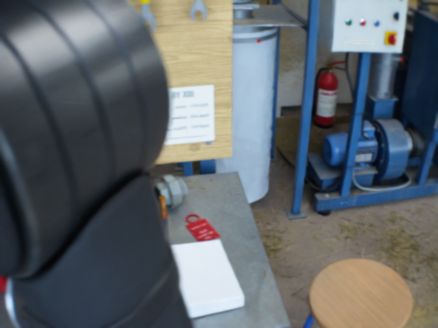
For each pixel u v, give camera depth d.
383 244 2.127
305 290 1.895
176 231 0.955
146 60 0.151
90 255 0.145
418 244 2.111
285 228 2.251
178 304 0.195
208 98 1.025
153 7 0.883
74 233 0.147
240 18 1.925
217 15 0.918
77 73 0.126
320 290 1.199
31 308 0.164
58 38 0.123
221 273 0.806
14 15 0.118
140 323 0.168
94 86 0.131
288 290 1.899
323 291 1.196
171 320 0.189
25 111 0.109
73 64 0.125
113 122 0.139
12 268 0.130
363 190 2.333
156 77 0.156
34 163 0.112
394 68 2.206
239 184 1.101
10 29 0.114
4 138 0.103
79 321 0.155
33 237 0.120
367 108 2.399
